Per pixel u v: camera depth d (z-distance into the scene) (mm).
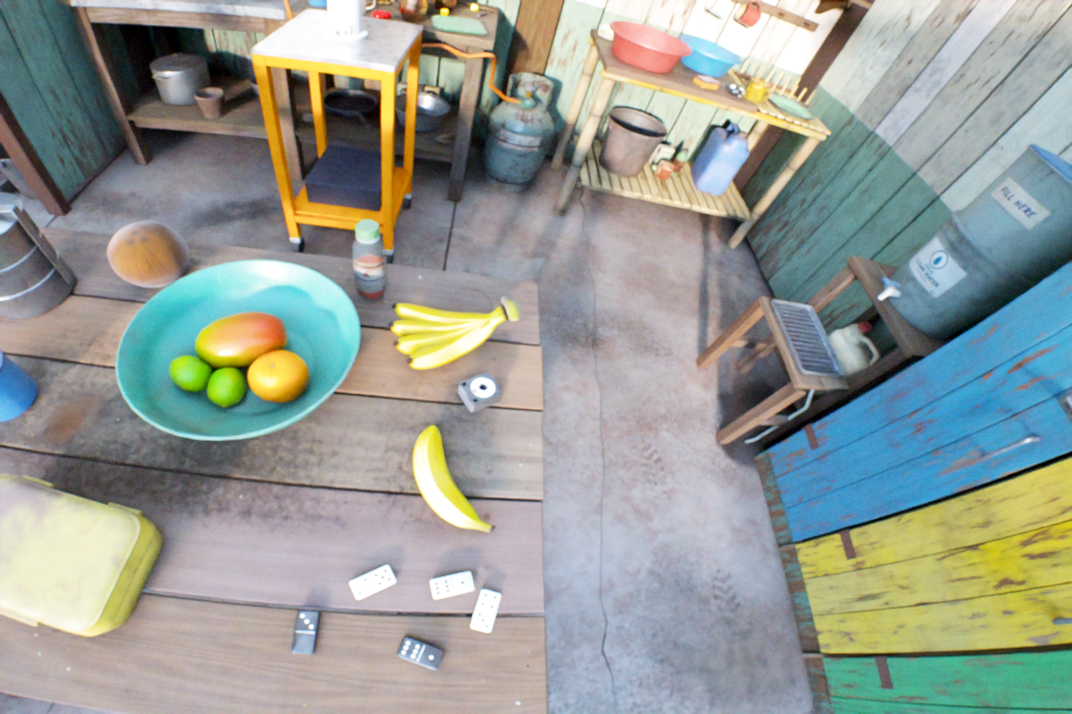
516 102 1873
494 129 1967
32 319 559
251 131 1747
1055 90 944
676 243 2292
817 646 1139
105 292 619
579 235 2141
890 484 1006
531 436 648
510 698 441
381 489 555
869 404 1107
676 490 1441
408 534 528
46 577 341
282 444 556
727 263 2295
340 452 570
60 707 724
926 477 917
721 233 2464
